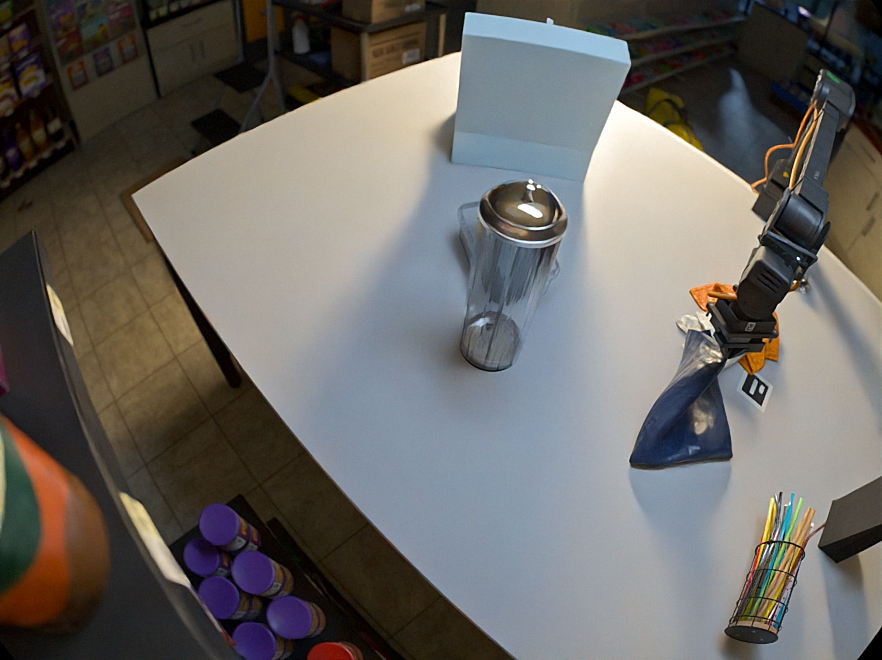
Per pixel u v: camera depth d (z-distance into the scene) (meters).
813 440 0.668
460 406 0.694
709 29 3.785
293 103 2.521
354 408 0.682
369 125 1.118
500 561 0.563
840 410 0.706
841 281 0.937
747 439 0.673
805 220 0.439
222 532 0.805
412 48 2.006
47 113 2.220
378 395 0.697
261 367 0.710
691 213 1.009
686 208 1.018
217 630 0.207
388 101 1.197
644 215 0.983
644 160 1.122
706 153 2.856
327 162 1.019
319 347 0.738
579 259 0.884
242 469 1.459
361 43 1.729
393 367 0.726
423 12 1.783
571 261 0.880
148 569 0.199
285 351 0.730
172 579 0.208
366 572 1.300
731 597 0.515
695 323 0.800
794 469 0.636
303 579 0.912
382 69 1.980
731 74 4.151
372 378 0.713
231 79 2.135
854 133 1.994
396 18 1.716
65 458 0.227
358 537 1.365
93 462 0.230
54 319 0.291
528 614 0.520
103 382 1.586
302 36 2.155
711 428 0.653
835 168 2.259
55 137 2.374
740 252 0.947
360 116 1.144
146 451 1.449
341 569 1.299
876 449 0.648
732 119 3.325
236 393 1.622
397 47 1.943
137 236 2.064
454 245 0.883
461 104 0.890
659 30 2.682
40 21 1.905
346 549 1.338
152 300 1.839
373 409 0.683
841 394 0.729
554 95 0.830
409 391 0.704
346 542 1.352
